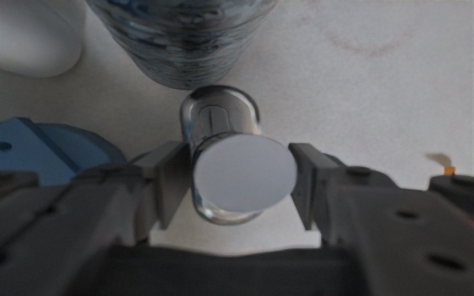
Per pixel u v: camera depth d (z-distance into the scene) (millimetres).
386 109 235
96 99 194
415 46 233
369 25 223
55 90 189
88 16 187
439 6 232
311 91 221
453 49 239
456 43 239
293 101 220
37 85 187
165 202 73
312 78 220
